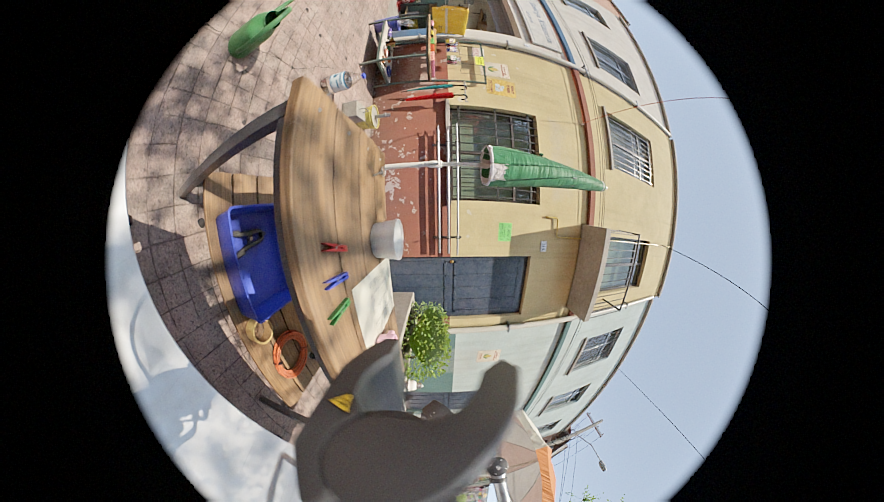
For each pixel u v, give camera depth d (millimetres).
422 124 1740
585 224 2063
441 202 2021
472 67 1457
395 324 694
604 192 1906
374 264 481
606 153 1715
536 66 1367
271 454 102
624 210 1963
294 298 217
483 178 1048
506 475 1613
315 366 684
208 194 204
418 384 595
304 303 204
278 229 186
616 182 1839
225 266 285
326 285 249
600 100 1415
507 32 1329
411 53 1372
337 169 263
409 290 2426
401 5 1218
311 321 212
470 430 50
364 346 376
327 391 64
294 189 167
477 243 2159
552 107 1586
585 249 2016
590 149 1680
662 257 2201
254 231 391
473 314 2541
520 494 1056
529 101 1589
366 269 423
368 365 90
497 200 2041
